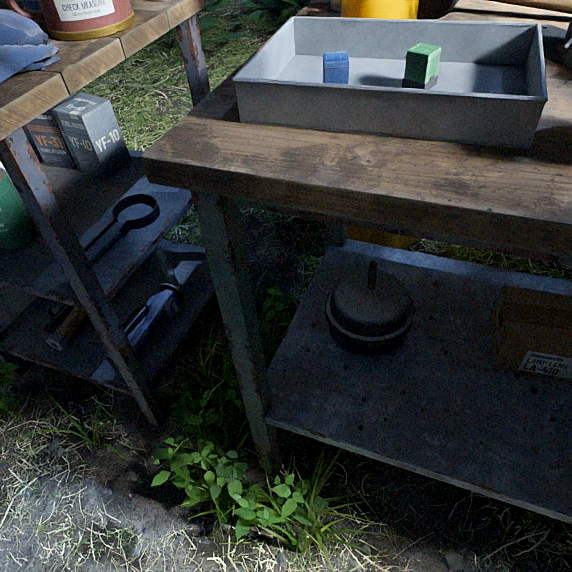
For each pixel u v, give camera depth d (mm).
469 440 839
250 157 475
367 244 1225
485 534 990
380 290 923
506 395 896
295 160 465
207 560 993
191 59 1012
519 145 449
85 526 1059
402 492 1061
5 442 1219
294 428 886
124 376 1064
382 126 479
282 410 907
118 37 772
